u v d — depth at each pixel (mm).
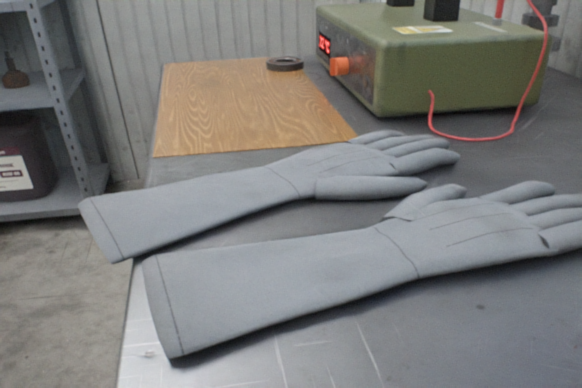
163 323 351
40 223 2105
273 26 2143
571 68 964
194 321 348
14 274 1792
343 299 374
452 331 360
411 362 336
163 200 507
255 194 512
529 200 479
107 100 2217
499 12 745
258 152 656
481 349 344
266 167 573
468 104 742
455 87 723
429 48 684
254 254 420
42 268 1821
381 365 334
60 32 2027
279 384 322
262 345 353
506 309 379
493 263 409
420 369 330
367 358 340
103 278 1760
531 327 361
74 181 2198
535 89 744
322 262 399
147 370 335
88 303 1643
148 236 456
